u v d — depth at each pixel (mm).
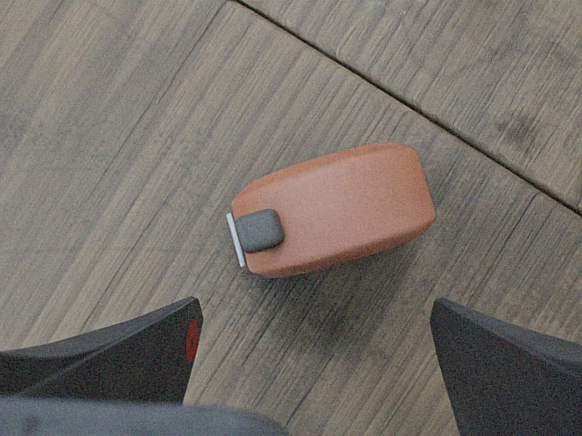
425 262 210
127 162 218
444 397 208
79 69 220
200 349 214
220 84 217
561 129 208
